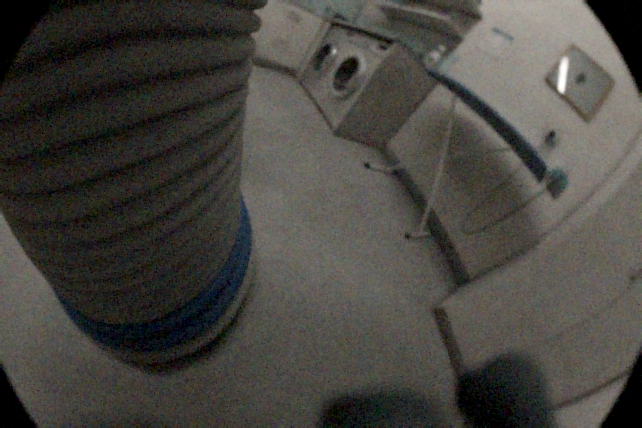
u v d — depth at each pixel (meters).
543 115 0.589
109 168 0.076
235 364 0.412
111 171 0.080
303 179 0.975
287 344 0.510
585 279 0.256
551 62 0.380
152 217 0.130
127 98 0.063
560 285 0.355
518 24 0.441
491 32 0.672
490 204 1.013
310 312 0.605
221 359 0.403
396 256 0.987
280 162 0.968
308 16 1.455
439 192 1.349
